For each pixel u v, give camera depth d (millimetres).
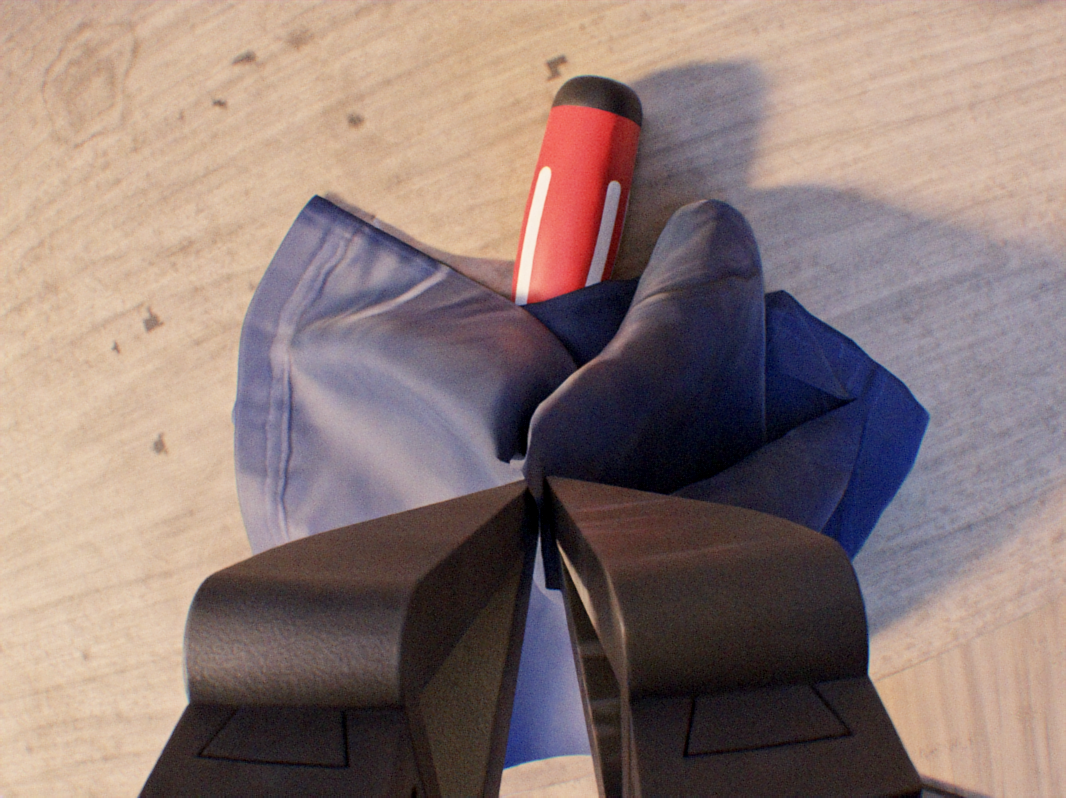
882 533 213
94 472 245
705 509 80
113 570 249
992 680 379
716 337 160
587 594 77
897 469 200
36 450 248
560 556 113
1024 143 193
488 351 160
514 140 214
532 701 224
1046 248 196
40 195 237
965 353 204
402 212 221
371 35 216
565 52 209
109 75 228
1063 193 193
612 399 140
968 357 204
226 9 220
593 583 70
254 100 223
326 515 221
